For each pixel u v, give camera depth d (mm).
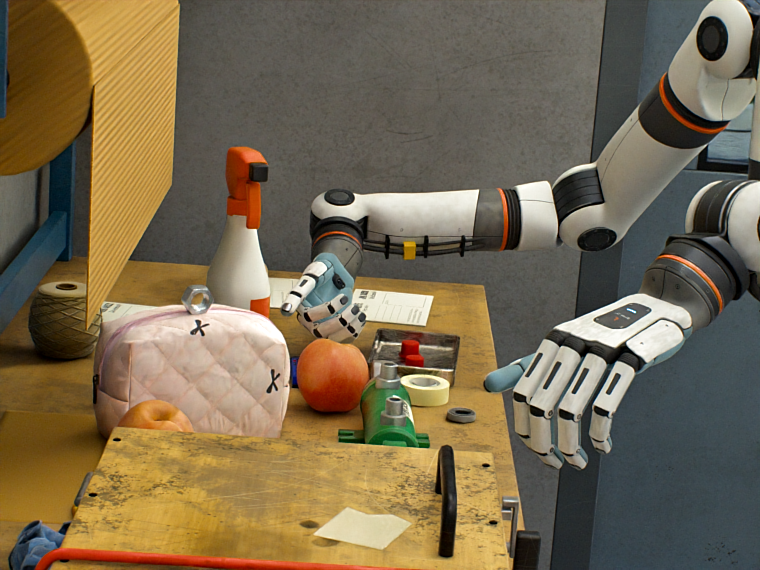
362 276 2696
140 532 1202
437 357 2248
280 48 2617
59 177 2540
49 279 2475
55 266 2541
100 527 1205
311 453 1366
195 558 1148
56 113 1417
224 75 2626
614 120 2641
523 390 1329
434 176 2660
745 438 2890
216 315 1880
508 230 2290
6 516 1687
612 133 2646
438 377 2116
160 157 1877
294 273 2596
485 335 2366
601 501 2917
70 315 2118
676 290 1361
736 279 1374
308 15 2605
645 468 2903
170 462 1328
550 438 1320
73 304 2120
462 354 2278
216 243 2685
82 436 1903
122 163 1597
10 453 1841
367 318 2394
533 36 2611
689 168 2788
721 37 2049
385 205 2268
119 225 1605
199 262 2692
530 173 2658
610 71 2624
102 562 1152
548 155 2652
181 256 2690
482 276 2695
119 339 1843
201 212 2674
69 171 2538
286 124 2643
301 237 2682
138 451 1344
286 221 2677
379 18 2606
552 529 2789
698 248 1370
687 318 1347
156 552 1173
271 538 1207
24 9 1398
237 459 1343
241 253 2009
